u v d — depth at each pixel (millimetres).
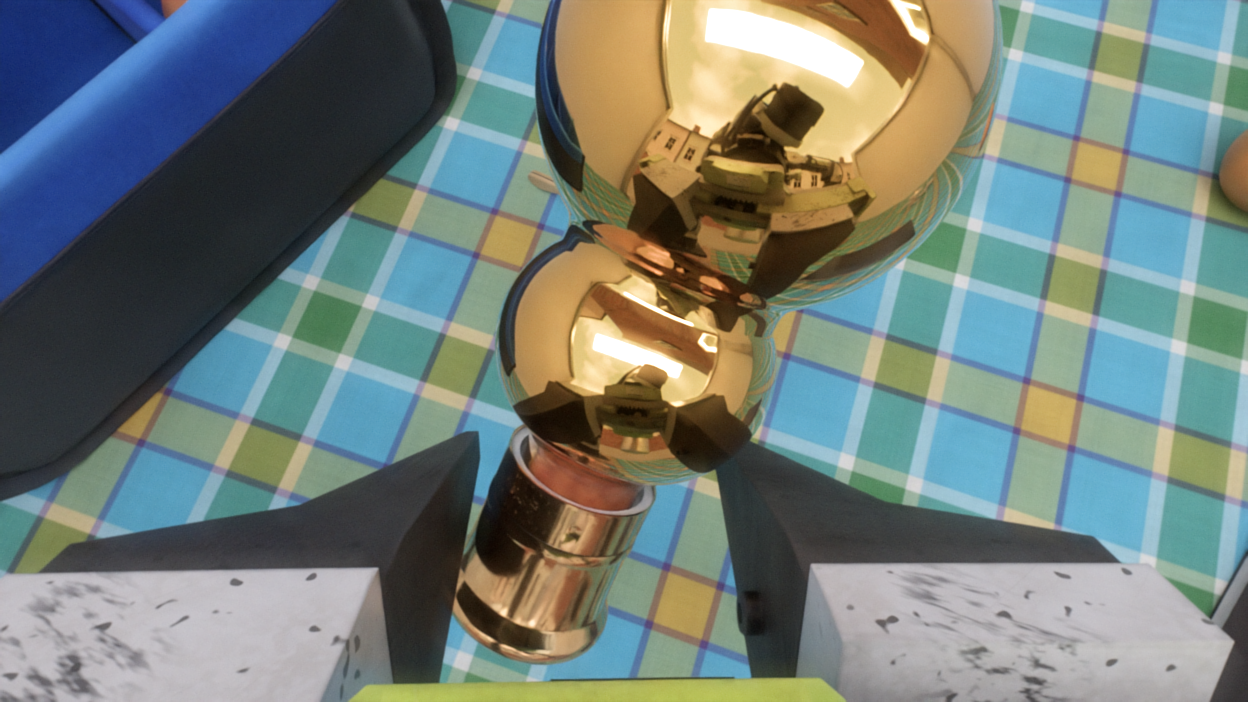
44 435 292
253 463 320
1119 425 326
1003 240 349
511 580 117
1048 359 333
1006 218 352
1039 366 333
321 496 99
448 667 299
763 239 83
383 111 324
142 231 261
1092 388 330
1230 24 380
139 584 73
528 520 114
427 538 97
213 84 245
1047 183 357
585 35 82
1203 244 348
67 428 299
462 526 122
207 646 66
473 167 358
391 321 337
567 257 103
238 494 316
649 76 77
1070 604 73
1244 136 332
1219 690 288
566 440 101
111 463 320
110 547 82
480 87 370
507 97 368
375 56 297
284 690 61
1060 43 377
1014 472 320
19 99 293
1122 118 366
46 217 229
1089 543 86
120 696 61
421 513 93
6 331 244
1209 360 334
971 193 355
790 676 85
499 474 120
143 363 309
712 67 74
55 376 273
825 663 73
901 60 74
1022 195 355
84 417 303
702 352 96
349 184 339
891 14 73
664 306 96
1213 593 307
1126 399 329
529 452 119
